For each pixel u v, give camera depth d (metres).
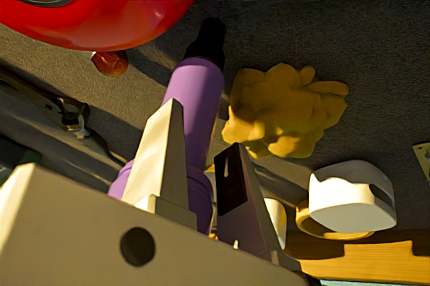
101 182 0.456
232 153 0.150
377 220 0.289
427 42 0.188
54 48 0.250
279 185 0.367
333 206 0.282
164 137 0.113
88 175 0.444
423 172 0.295
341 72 0.219
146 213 0.058
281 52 0.214
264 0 0.163
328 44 0.202
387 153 0.282
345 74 0.219
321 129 0.232
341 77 0.222
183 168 0.107
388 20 0.182
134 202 0.100
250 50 0.217
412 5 0.172
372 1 0.175
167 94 0.164
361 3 0.177
